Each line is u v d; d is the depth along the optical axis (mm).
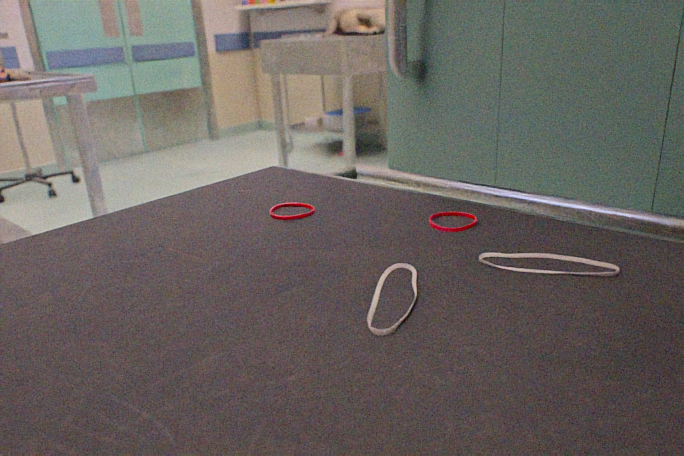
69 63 4017
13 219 3141
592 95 648
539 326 312
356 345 302
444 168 817
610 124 644
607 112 642
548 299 340
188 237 473
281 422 247
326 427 242
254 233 475
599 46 627
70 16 3970
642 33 595
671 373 266
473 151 776
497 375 271
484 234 447
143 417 255
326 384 271
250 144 4825
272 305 351
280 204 537
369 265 401
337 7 4392
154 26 4461
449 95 775
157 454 232
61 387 279
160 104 4636
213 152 4587
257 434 240
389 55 750
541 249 413
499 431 235
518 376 270
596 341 295
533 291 351
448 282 369
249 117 5337
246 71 5202
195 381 279
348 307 343
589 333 302
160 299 366
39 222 3067
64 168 4109
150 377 284
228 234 476
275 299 358
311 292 365
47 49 3899
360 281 377
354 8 3113
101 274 409
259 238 463
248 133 5332
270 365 289
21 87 1381
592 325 310
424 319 325
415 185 676
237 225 496
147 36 4434
